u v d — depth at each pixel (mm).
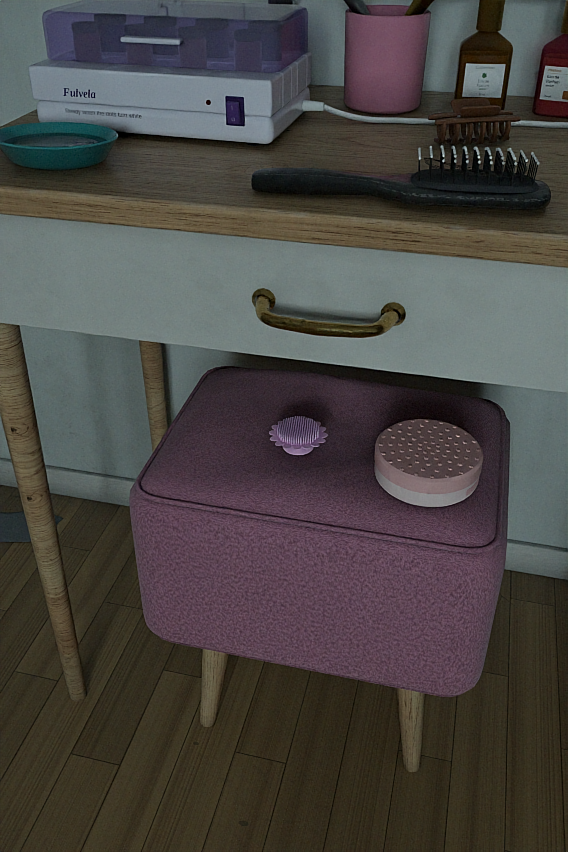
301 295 682
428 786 1044
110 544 1417
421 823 1003
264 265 675
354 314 680
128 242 694
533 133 819
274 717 1128
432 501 796
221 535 839
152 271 704
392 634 857
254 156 752
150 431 1324
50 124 762
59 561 1006
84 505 1503
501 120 766
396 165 730
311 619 874
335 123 850
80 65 788
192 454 886
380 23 827
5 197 683
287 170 656
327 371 1252
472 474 795
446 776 1055
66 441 1464
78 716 1129
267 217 637
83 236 702
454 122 759
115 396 1380
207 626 922
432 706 1143
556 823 1003
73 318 751
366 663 891
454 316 659
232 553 849
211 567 868
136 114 784
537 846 980
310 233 635
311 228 633
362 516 811
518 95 976
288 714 1132
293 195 662
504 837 989
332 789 1040
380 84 860
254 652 928
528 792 1037
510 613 1286
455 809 1018
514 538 1340
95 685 1172
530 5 923
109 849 976
